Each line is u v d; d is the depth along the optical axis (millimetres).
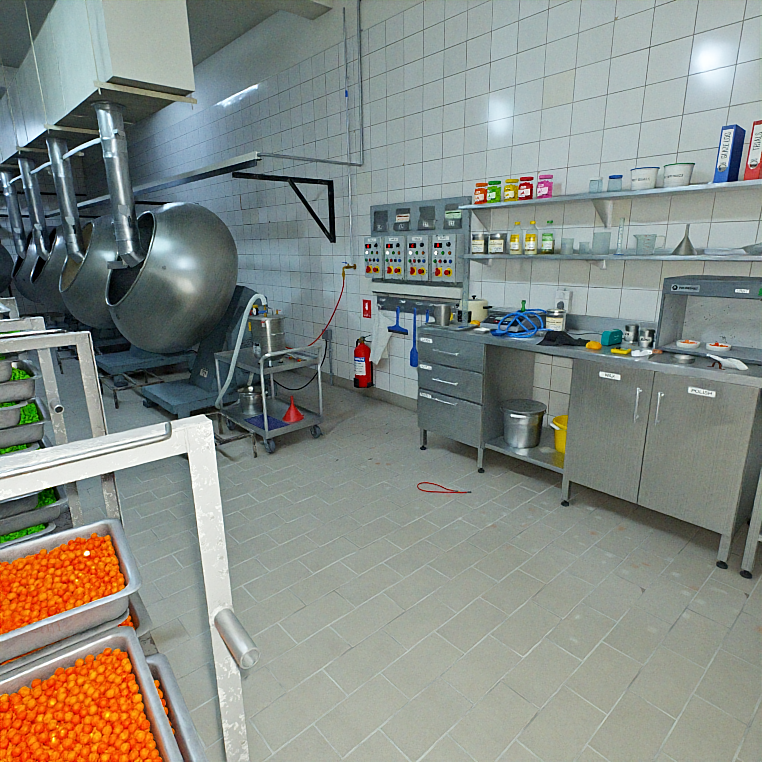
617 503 2828
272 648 1854
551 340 2768
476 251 3395
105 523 1648
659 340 2483
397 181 4055
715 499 2208
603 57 2749
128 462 691
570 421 2657
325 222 4863
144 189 5558
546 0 2918
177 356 5827
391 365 4540
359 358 4597
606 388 2477
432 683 1697
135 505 2899
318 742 1503
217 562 808
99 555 1514
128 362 5564
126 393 5128
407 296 4220
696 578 2197
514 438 3099
